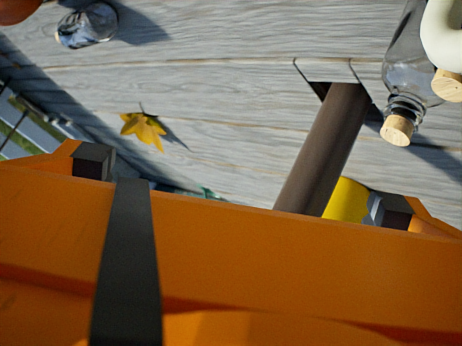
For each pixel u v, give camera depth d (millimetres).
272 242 94
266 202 833
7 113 4105
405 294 84
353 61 393
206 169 819
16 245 78
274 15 384
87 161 139
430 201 545
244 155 685
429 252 100
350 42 370
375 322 76
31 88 3726
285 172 671
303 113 505
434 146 446
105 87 697
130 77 625
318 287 82
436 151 446
